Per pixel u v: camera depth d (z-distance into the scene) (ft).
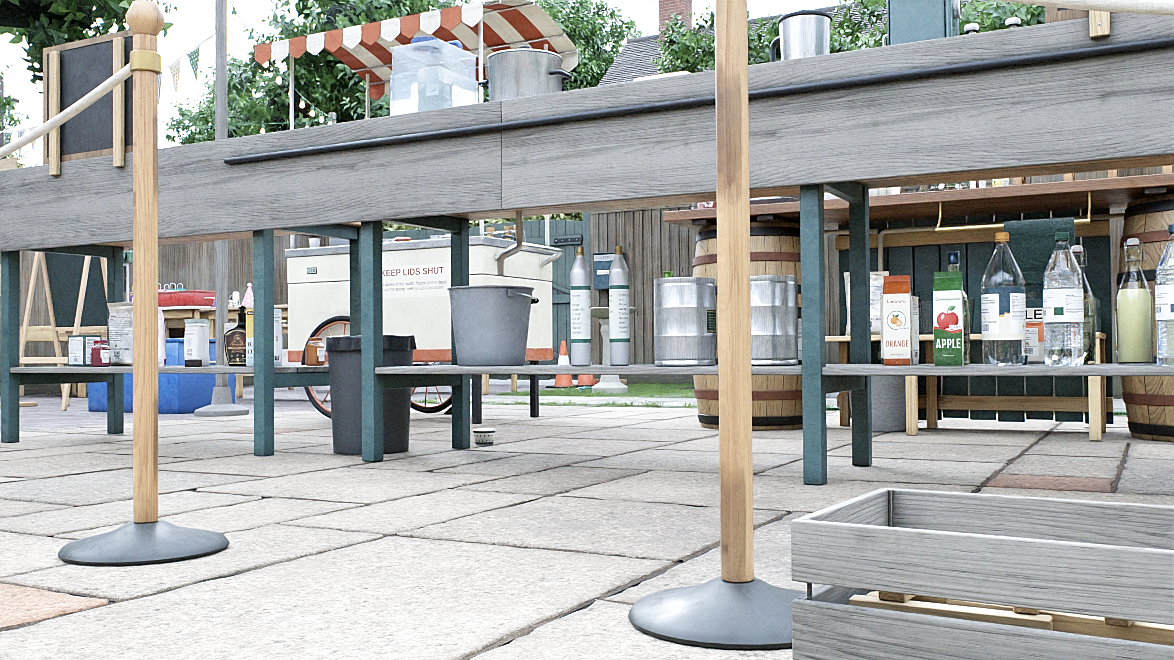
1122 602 2.522
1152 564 2.488
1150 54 7.607
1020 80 8.014
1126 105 7.675
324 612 4.665
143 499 6.101
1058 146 7.884
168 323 35.349
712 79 9.182
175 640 4.226
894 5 8.784
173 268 36.197
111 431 15.367
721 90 4.457
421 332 17.208
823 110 8.720
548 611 4.644
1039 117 7.948
